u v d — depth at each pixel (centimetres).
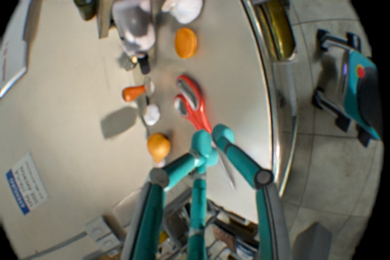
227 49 13.1
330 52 26.4
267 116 12.2
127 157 51.6
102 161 44.8
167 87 27.1
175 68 22.4
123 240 48.3
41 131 26.4
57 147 31.9
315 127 51.3
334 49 22.9
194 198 10.7
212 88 17.5
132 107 52.1
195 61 18.0
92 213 40.4
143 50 22.0
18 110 16.1
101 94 43.4
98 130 43.6
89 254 35.2
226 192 23.3
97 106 42.8
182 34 15.9
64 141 34.1
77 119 37.6
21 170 16.9
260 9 10.9
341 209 28.6
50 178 28.7
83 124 39.4
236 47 12.0
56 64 28.3
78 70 35.7
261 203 5.2
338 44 13.2
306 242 48.3
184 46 16.6
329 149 43.1
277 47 13.3
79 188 37.7
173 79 24.2
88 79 39.2
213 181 25.7
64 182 33.2
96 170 43.1
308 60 42.6
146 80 32.1
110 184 46.7
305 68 46.5
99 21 24.1
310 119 53.6
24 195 16.1
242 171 8.1
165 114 32.5
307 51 40.8
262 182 6.1
